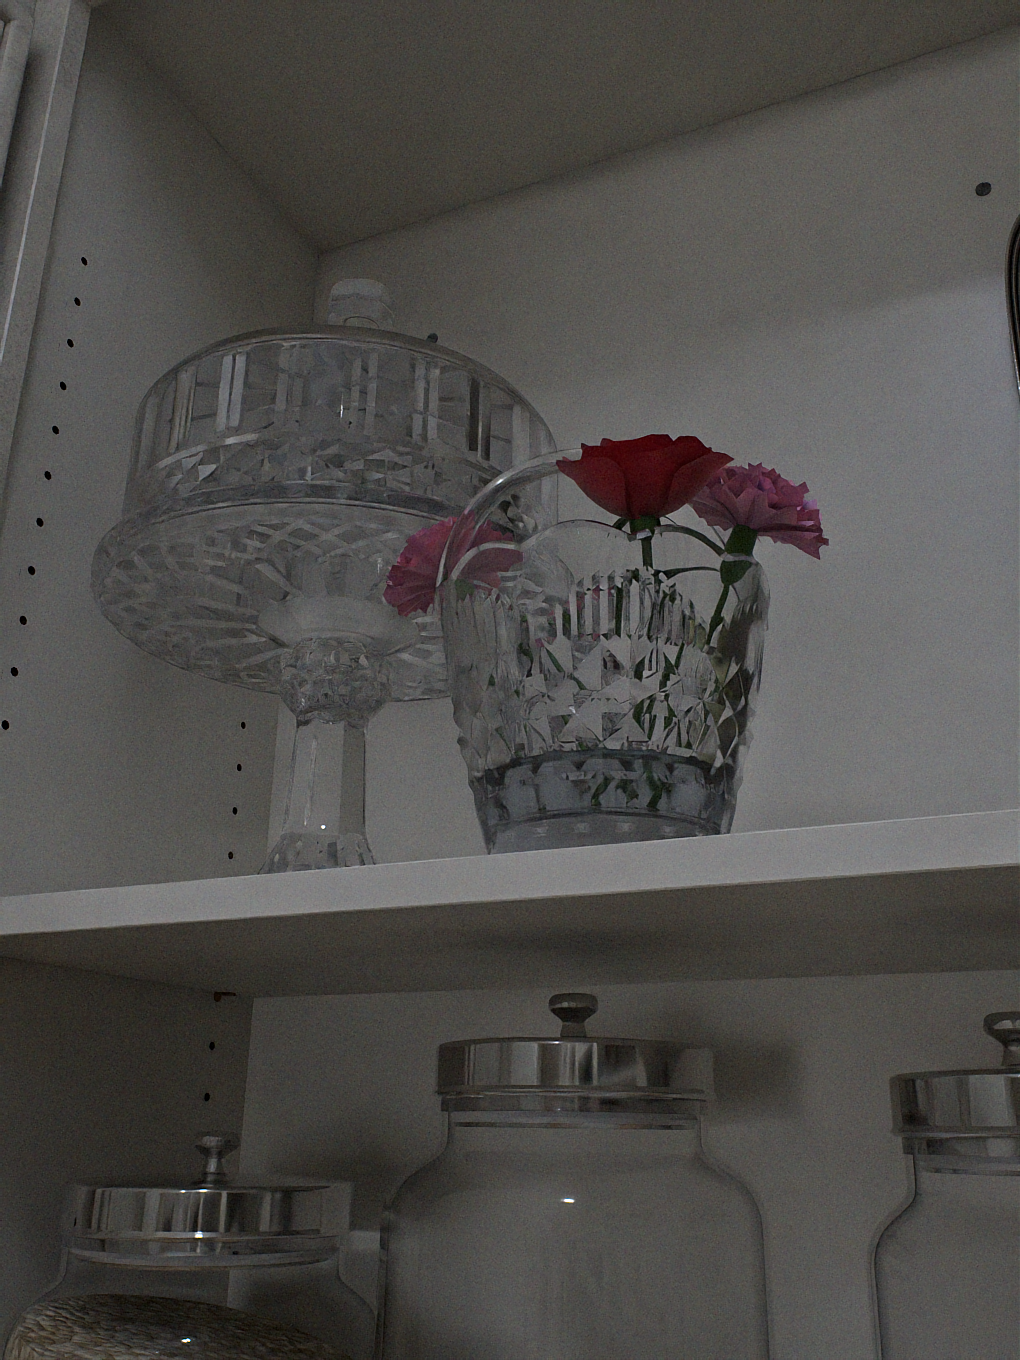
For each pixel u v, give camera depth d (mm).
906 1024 660
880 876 417
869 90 873
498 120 924
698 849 444
